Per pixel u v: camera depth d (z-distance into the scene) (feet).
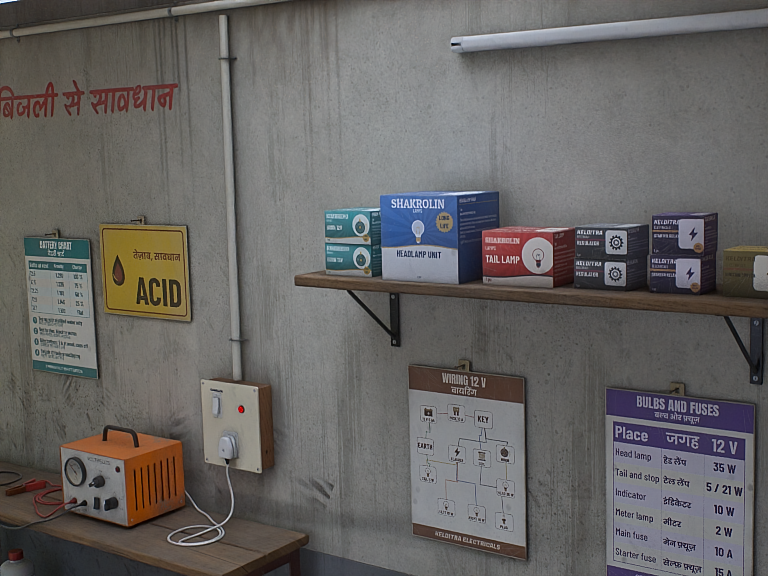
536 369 6.603
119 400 8.909
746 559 5.951
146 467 7.990
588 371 6.401
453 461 7.010
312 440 7.731
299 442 7.806
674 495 6.152
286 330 7.750
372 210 6.567
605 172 6.189
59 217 9.077
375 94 7.054
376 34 6.993
